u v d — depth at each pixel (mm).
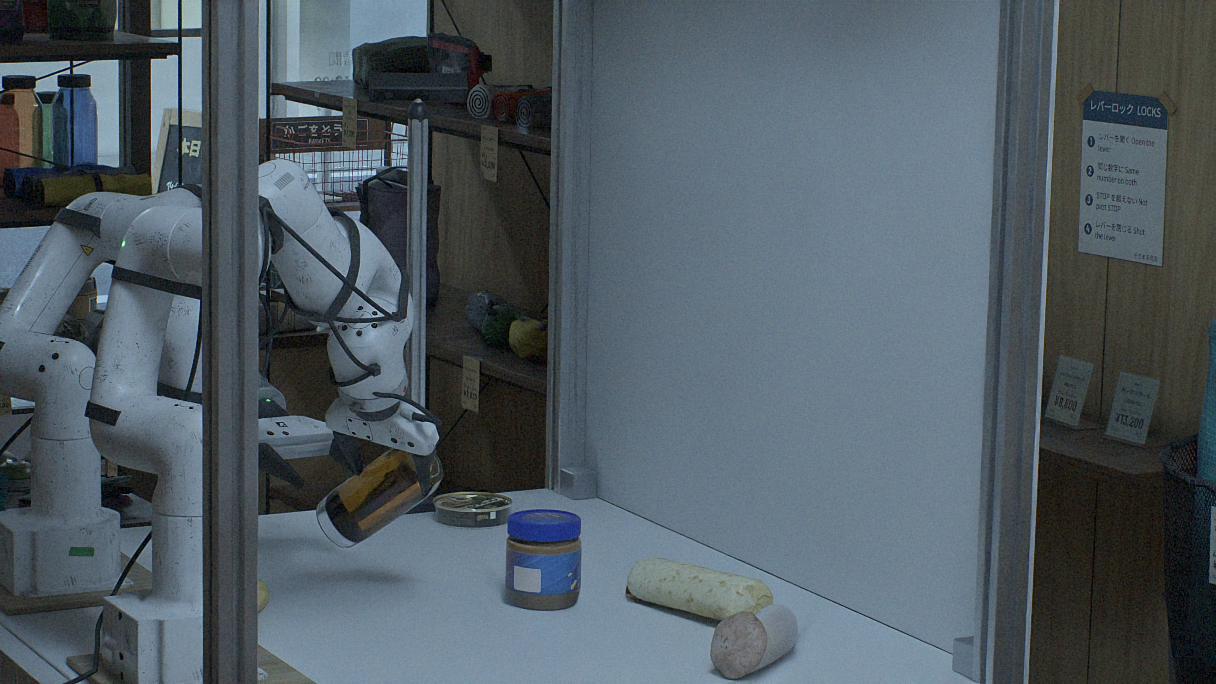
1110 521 4106
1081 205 4110
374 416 3351
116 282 3163
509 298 5510
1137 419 3921
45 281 3563
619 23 3905
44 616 3391
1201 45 3886
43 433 3456
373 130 8462
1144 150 3992
